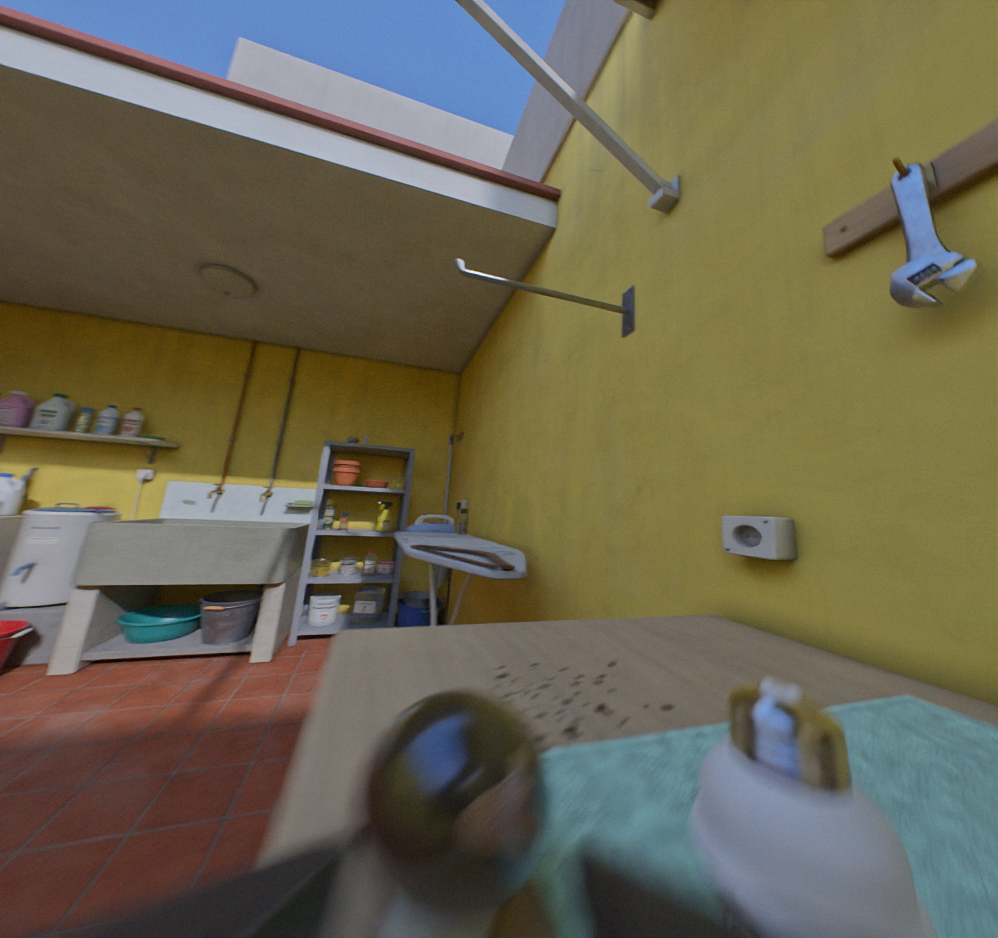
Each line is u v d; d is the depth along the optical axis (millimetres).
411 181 1227
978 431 330
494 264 1598
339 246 1533
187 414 2296
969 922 124
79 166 1216
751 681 313
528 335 1508
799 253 503
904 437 376
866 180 439
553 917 122
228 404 2373
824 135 493
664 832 154
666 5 888
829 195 476
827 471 436
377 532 2194
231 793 956
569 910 122
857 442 413
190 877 740
